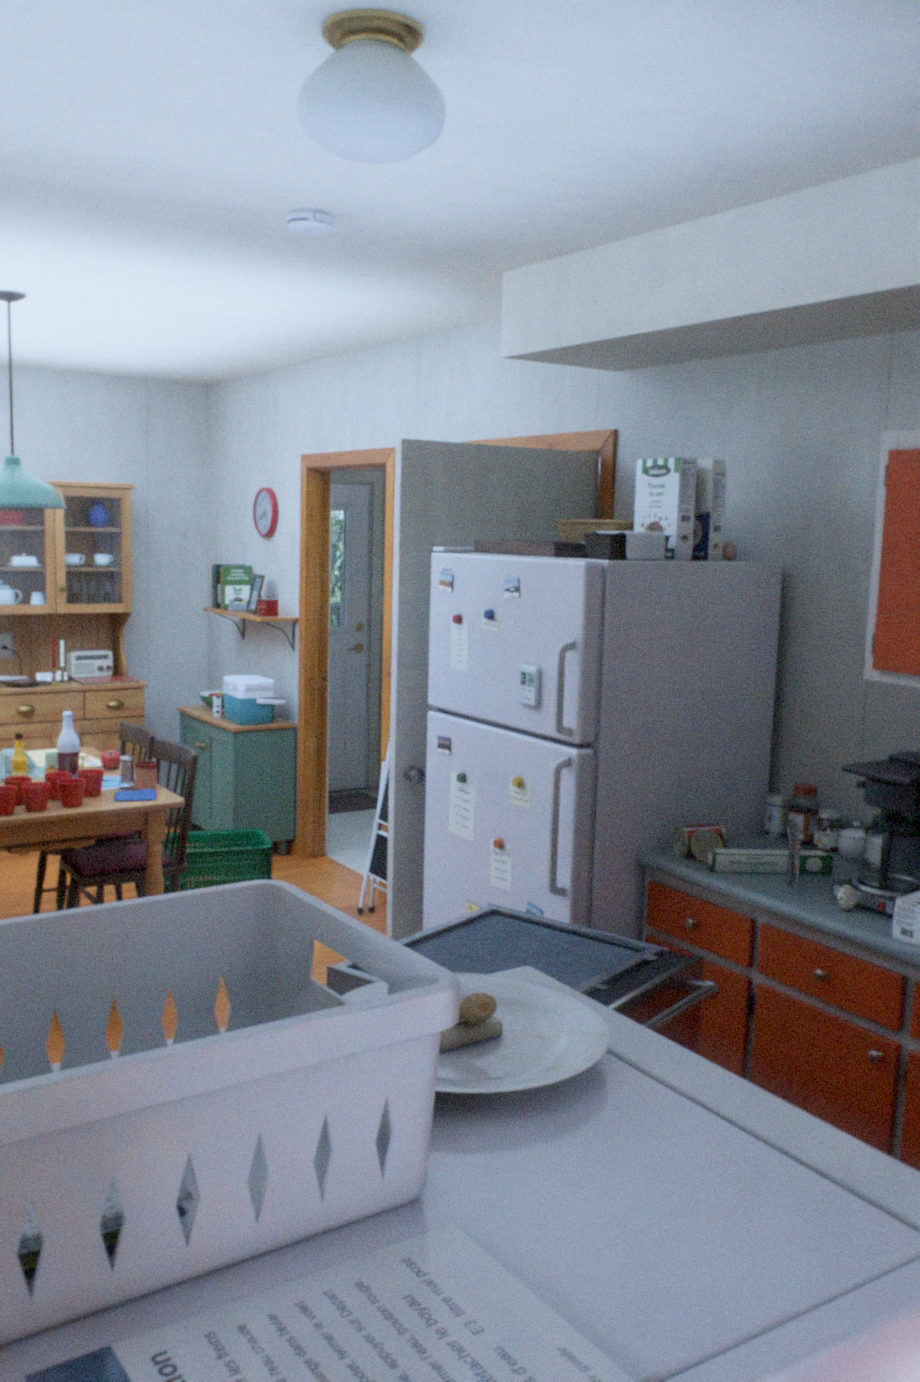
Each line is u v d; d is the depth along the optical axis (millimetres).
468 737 3627
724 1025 3095
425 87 1932
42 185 2987
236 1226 569
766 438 3615
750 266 2993
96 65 2185
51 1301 521
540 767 3333
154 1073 522
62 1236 519
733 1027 3069
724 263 3064
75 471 6880
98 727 6682
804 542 3516
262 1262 579
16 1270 510
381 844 5441
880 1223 626
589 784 3228
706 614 3379
